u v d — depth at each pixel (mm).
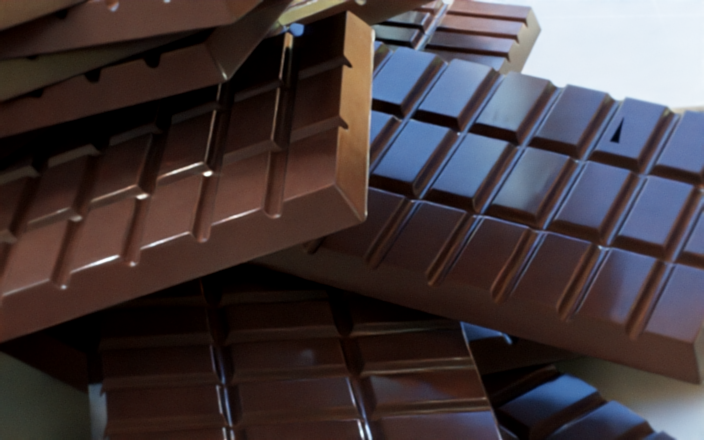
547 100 424
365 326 386
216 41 354
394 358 376
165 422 357
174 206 342
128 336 379
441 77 429
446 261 383
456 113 418
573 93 422
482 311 374
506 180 399
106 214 351
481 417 361
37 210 364
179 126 371
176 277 333
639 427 399
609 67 558
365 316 388
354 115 353
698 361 360
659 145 410
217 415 359
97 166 376
